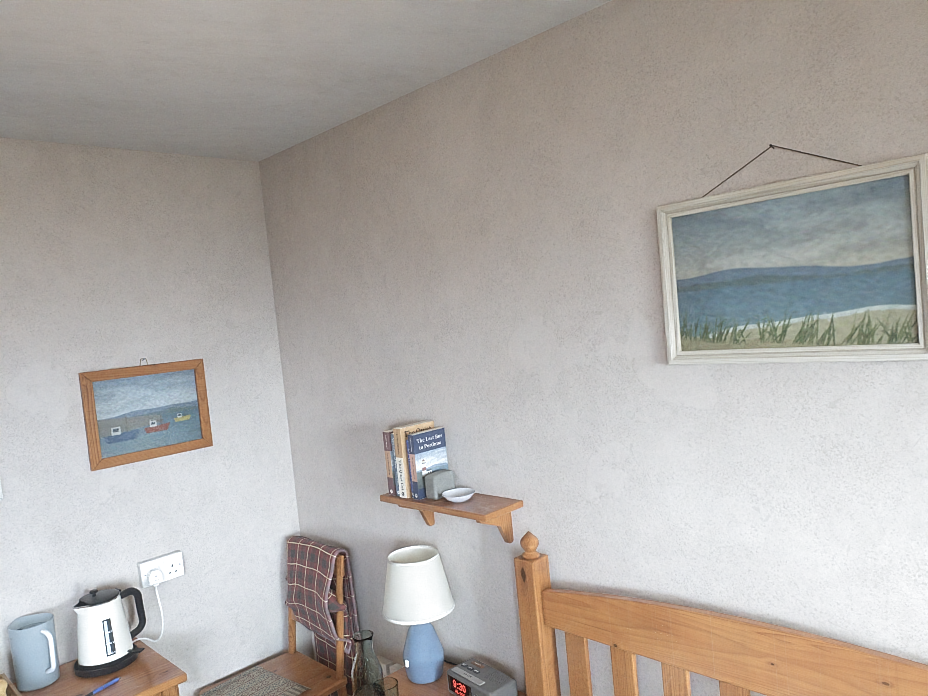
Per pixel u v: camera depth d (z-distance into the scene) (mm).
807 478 1411
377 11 1546
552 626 1837
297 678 2525
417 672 2108
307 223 2586
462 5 1557
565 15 1665
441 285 2111
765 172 1405
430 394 2200
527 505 1959
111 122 2127
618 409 1712
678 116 1523
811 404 1390
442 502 2024
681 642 1568
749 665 1459
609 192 1665
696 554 1605
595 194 1693
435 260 2118
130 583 2394
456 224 2039
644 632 1635
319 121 2325
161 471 2479
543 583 1862
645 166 1591
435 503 2021
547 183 1791
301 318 2685
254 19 1526
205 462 2593
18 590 2161
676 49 1510
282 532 2809
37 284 2223
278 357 2821
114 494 2366
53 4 1376
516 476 1977
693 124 1501
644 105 1577
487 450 2048
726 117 1449
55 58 1628
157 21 1491
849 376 1336
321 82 1958
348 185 2385
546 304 1835
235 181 2712
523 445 1946
